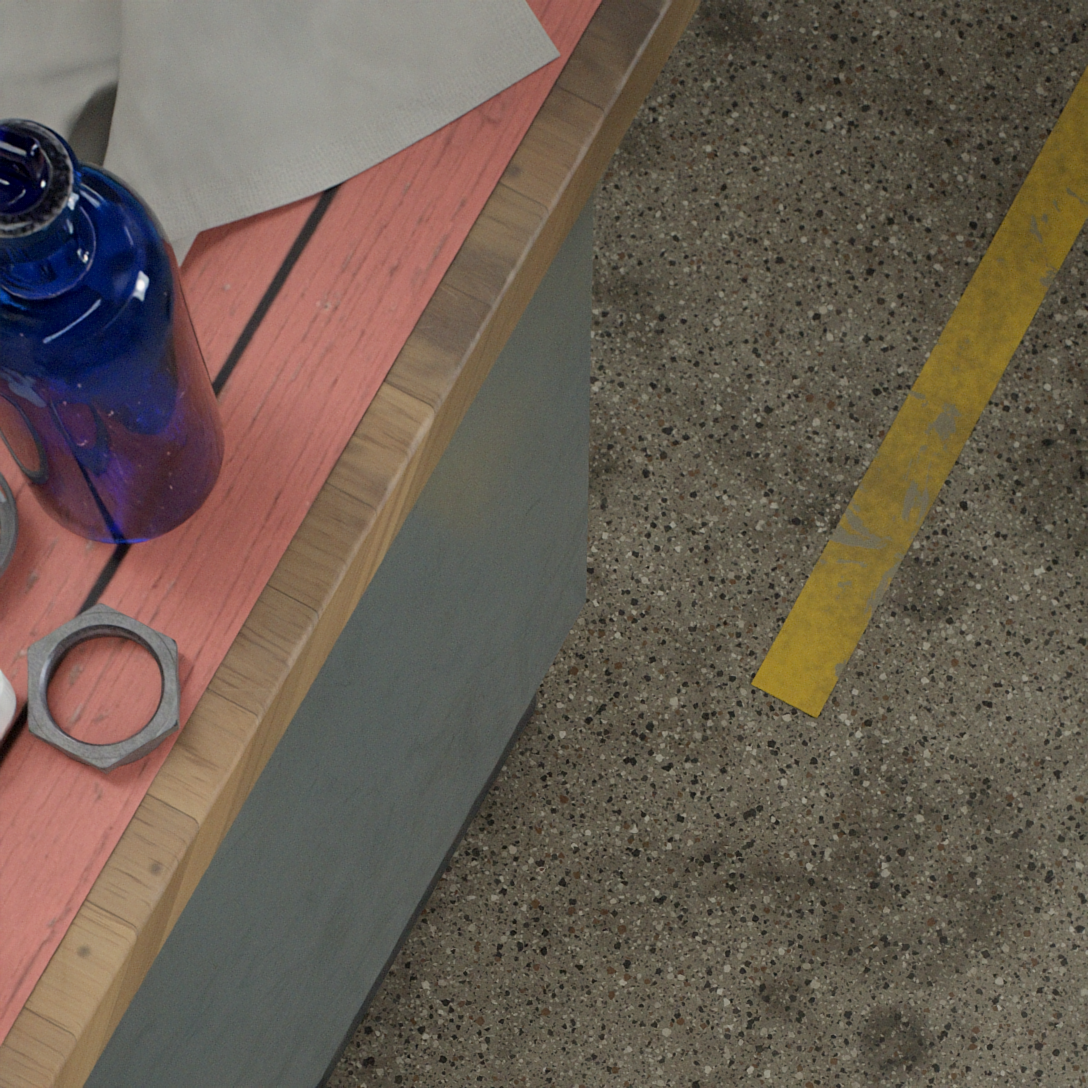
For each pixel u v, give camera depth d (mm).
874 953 1874
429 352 997
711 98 1977
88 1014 960
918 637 1910
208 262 1003
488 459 1317
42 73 1008
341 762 1346
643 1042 1866
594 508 1928
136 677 978
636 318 1951
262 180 1000
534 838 1890
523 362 1284
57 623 981
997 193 1962
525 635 1658
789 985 1871
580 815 1893
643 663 1909
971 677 1905
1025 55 1979
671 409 1939
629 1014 1870
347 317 999
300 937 1468
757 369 1943
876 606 1913
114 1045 1197
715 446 1934
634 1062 1864
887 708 1902
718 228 1961
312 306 999
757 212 1962
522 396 1319
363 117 1010
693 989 1872
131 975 984
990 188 1963
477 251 1003
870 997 1869
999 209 1960
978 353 1942
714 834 1889
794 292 1952
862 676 1906
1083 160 1964
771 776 1895
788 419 1937
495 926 1881
